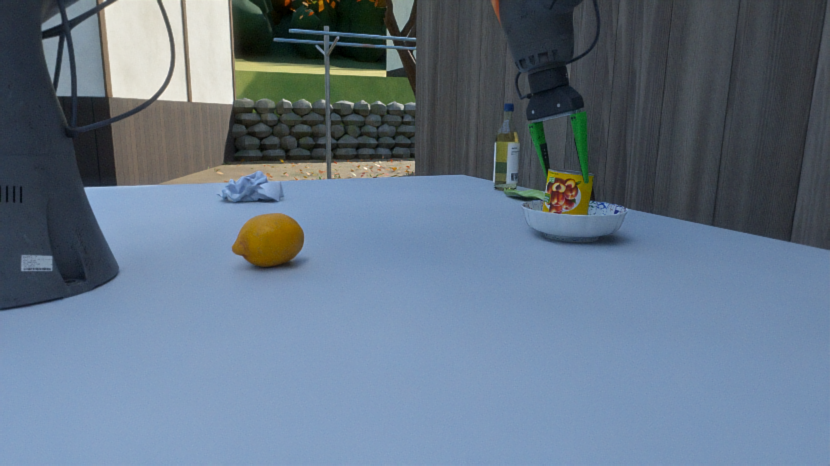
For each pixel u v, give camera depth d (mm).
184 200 1343
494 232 1028
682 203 1384
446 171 2503
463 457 351
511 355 502
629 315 608
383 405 413
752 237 1018
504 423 391
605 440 372
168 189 1526
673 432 383
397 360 488
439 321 582
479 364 483
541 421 394
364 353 502
